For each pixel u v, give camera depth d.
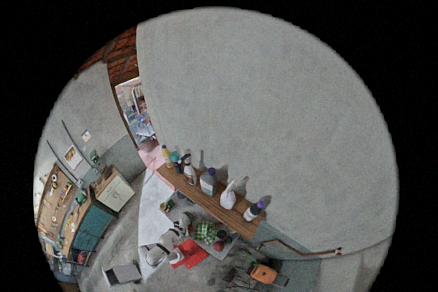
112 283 0.649
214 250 0.910
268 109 0.249
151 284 1.169
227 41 0.092
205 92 0.314
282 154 0.336
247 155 0.451
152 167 2.512
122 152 1.644
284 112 0.224
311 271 0.555
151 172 2.424
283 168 0.374
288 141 0.285
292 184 0.391
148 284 1.155
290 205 0.478
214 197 0.708
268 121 0.282
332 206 0.282
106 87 0.470
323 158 0.224
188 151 0.722
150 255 0.436
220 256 0.881
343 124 0.101
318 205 0.344
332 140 0.163
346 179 0.179
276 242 0.903
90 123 0.650
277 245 0.942
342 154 0.156
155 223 1.794
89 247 0.962
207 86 0.286
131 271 1.072
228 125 0.391
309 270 0.591
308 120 0.188
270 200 0.560
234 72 0.198
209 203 0.685
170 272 1.359
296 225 0.542
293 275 0.755
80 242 0.720
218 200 0.698
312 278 0.475
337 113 0.097
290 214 0.520
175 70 0.255
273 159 0.379
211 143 0.532
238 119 0.344
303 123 0.206
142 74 0.304
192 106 0.404
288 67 0.099
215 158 0.605
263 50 0.086
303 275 0.616
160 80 0.327
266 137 0.332
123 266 0.984
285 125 0.253
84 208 0.881
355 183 0.147
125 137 1.523
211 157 0.620
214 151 0.565
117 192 1.567
